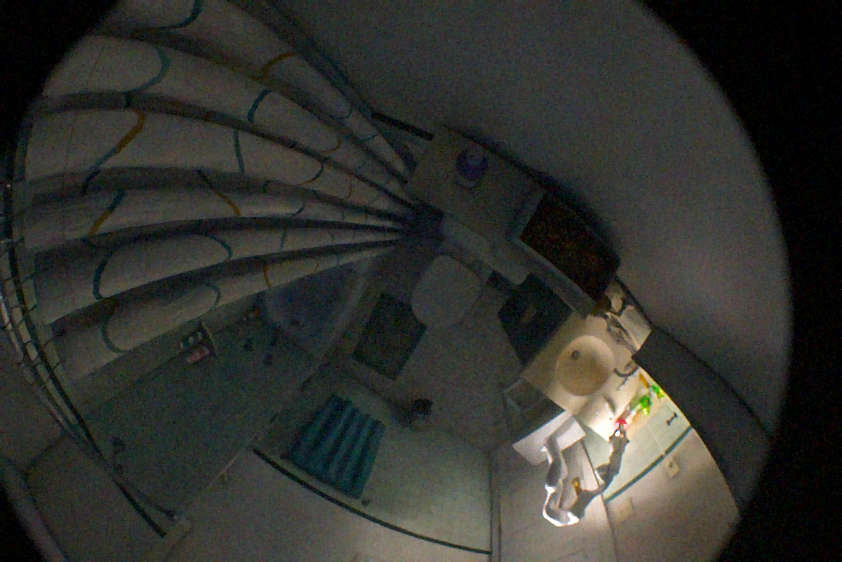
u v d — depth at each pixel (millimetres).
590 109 100
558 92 111
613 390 867
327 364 2354
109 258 144
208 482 760
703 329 144
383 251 1326
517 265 906
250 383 1371
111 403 658
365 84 304
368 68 238
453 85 206
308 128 292
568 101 112
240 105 173
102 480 368
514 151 302
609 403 885
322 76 230
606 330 787
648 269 246
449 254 1330
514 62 107
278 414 1583
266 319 1888
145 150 113
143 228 218
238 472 1111
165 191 175
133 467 545
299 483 1261
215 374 1265
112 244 166
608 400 894
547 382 978
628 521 463
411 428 2044
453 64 159
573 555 623
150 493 521
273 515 1003
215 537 702
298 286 2059
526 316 1100
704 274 94
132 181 160
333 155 413
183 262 249
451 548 1203
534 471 1516
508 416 1538
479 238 915
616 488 704
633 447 762
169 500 564
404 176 872
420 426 1993
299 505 1138
